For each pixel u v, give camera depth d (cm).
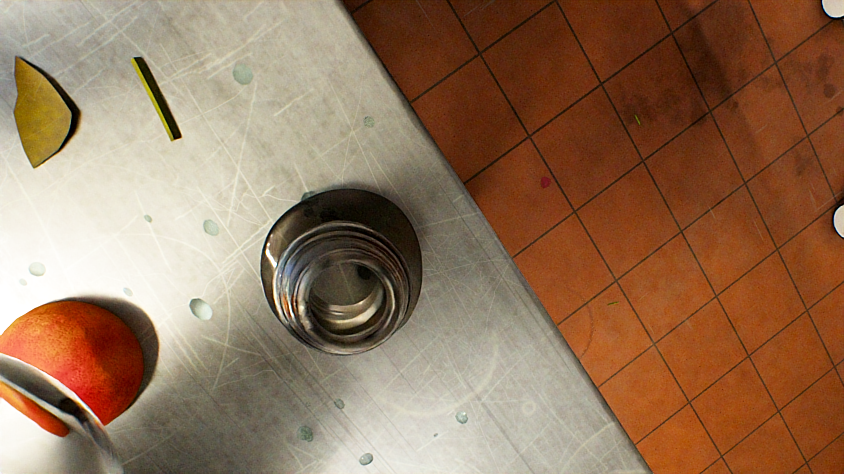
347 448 31.6
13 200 25.8
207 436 29.8
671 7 119.5
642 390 136.4
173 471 29.7
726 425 143.9
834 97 132.4
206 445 29.9
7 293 26.4
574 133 120.2
